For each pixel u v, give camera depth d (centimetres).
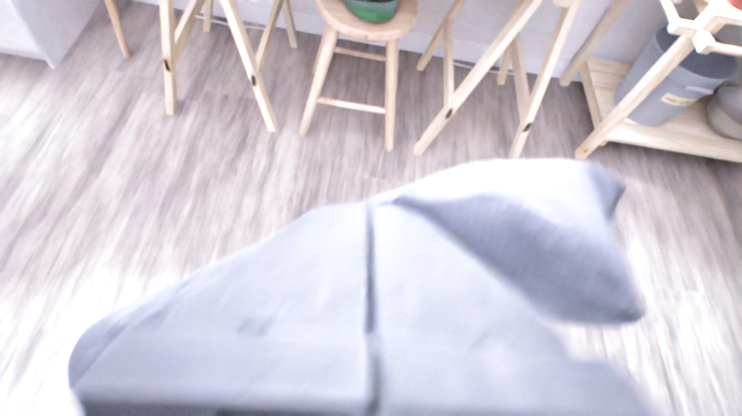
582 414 5.0
